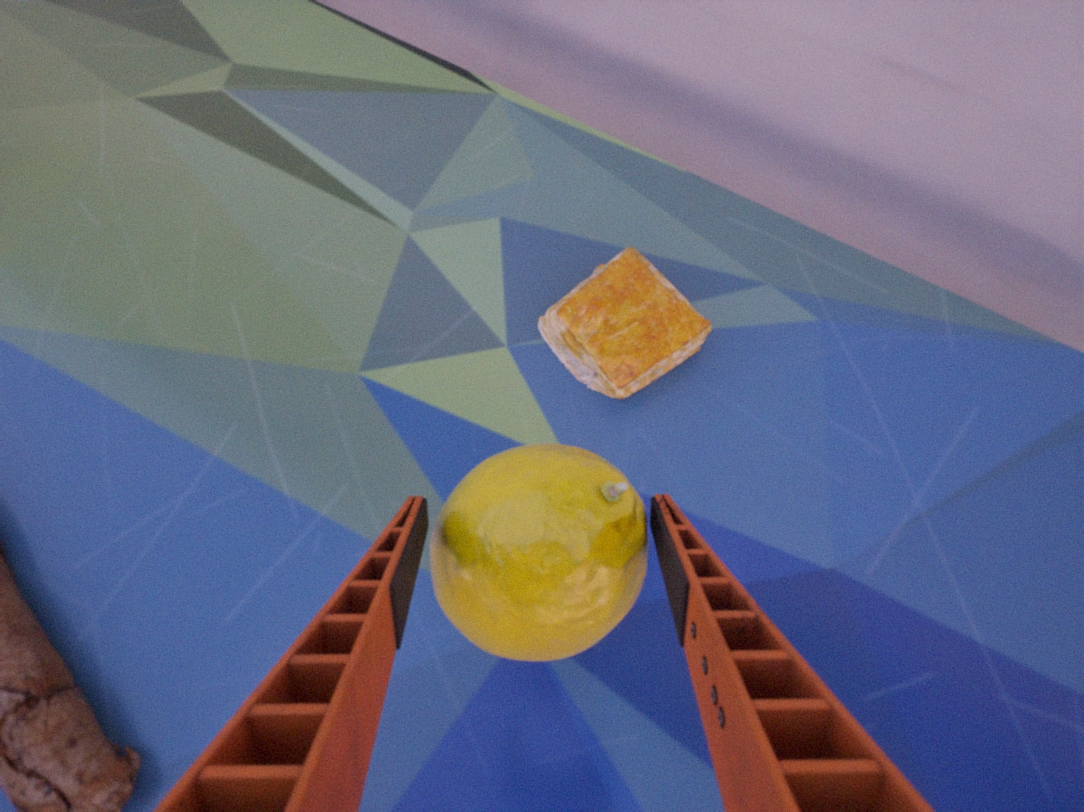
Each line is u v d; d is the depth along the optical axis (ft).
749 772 0.348
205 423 1.613
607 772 1.293
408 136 1.991
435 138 1.986
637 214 1.855
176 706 1.354
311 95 2.068
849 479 1.529
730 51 1.961
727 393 1.624
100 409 1.633
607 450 1.568
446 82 2.082
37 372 1.679
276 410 1.625
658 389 1.631
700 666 0.453
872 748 0.332
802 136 2.040
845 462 1.546
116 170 1.954
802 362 1.656
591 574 0.552
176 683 1.372
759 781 0.333
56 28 2.217
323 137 1.995
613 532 0.558
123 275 1.798
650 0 1.980
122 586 1.455
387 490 1.536
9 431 1.613
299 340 1.705
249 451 1.581
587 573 0.550
